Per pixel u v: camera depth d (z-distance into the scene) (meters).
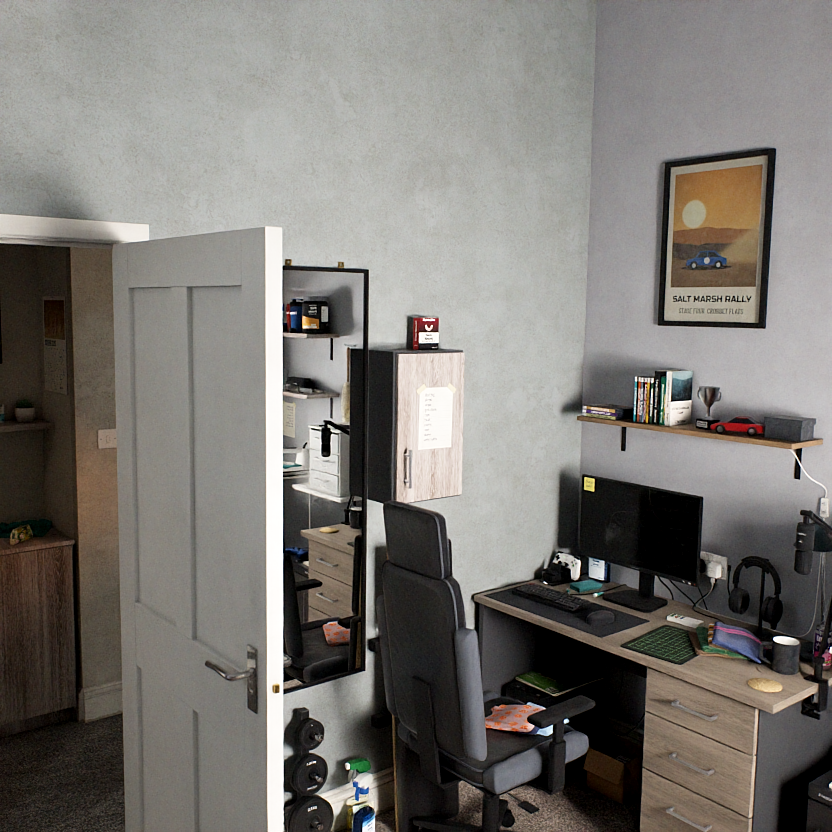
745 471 3.282
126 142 2.539
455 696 2.635
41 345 4.185
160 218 2.622
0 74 2.322
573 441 3.843
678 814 2.858
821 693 2.722
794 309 3.102
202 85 2.662
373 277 3.112
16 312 4.125
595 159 3.721
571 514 3.881
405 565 2.691
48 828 3.219
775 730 2.706
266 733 2.018
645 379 3.397
